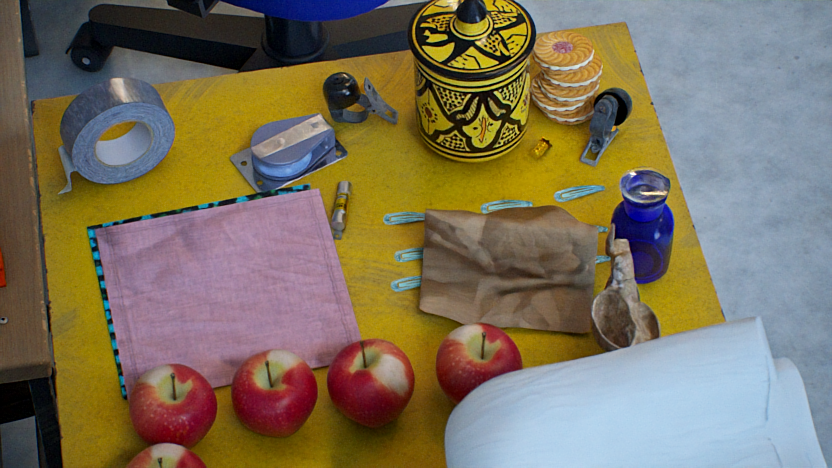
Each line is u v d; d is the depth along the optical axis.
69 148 2.285
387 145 2.363
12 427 3.248
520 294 2.219
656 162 2.340
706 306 2.217
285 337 2.200
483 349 2.100
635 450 1.802
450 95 2.265
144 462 2.024
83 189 2.332
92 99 2.273
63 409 2.153
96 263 2.266
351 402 2.087
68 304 2.235
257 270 2.255
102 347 2.199
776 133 3.587
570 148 2.355
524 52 2.254
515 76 2.265
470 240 2.211
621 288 2.127
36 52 3.725
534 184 2.324
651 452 1.806
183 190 2.328
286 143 2.332
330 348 2.190
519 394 1.788
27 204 2.921
